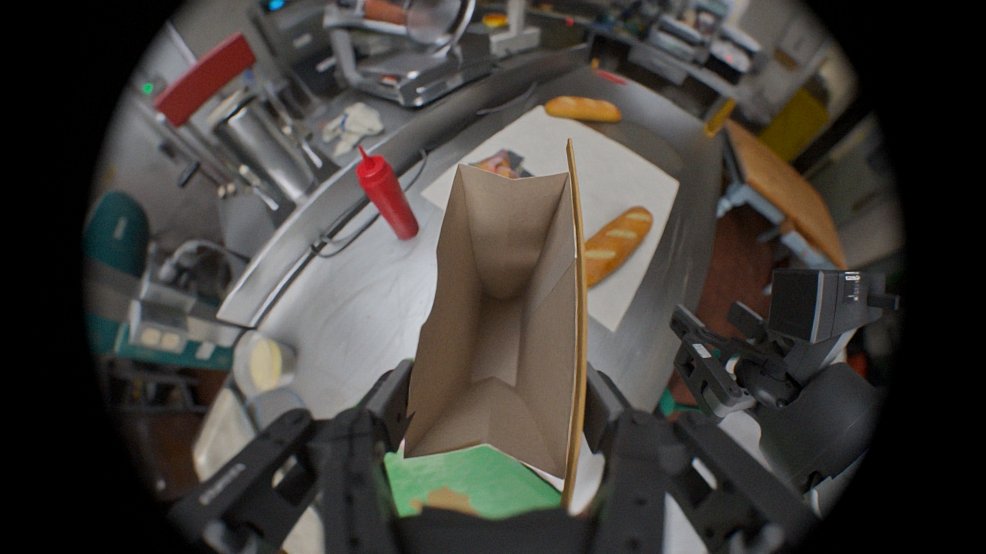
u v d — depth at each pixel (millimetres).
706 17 2226
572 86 673
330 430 51
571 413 78
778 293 57
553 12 1296
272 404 296
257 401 291
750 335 130
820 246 616
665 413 899
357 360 340
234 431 257
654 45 1146
